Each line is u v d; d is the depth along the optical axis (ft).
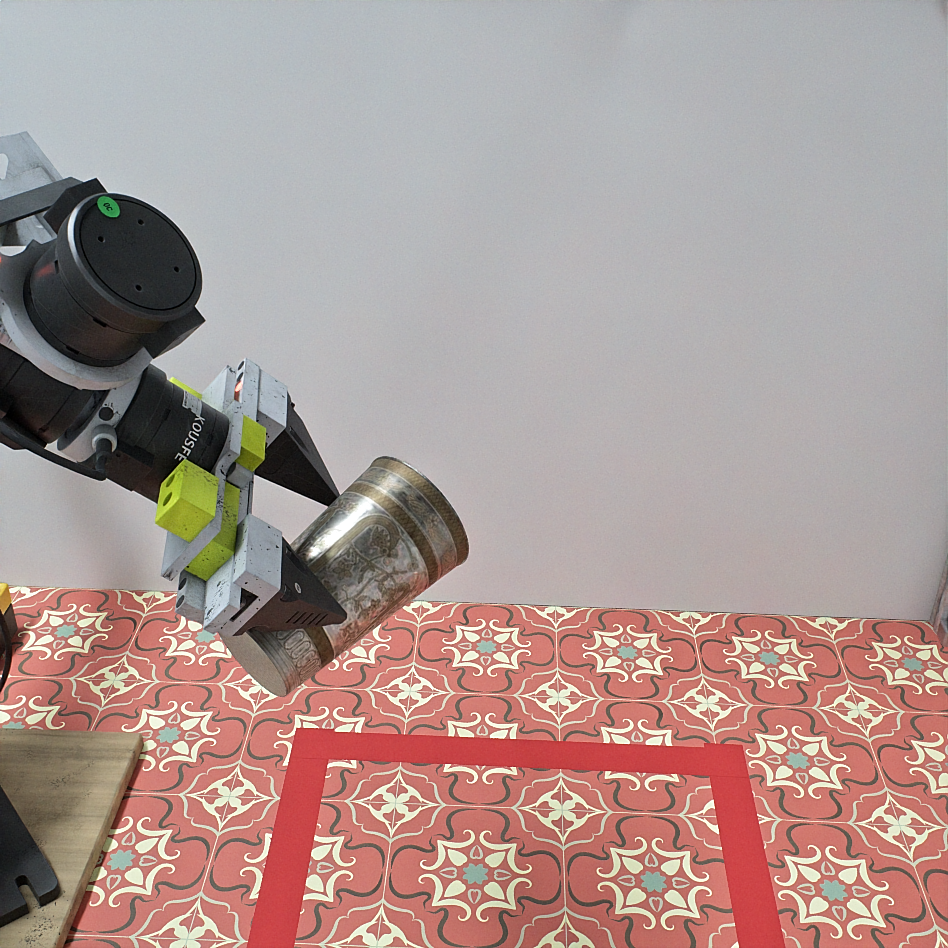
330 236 3.172
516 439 3.472
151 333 1.663
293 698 3.380
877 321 3.244
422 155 3.051
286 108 3.002
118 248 1.622
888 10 2.837
